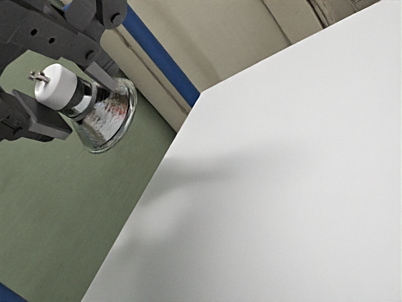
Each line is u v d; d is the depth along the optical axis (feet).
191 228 0.505
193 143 0.756
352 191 0.347
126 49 1.960
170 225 0.553
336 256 0.301
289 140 0.507
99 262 1.620
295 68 0.692
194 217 0.523
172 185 0.664
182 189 0.622
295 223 0.371
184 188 0.620
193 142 0.760
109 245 1.695
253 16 1.572
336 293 0.272
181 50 1.856
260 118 0.628
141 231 0.603
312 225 0.352
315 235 0.338
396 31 0.523
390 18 0.570
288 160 0.471
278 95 0.650
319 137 0.461
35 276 1.361
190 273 0.426
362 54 0.546
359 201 0.331
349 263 0.286
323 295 0.279
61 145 1.666
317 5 1.436
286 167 0.462
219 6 1.598
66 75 0.514
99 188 1.761
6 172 1.410
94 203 1.709
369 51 0.537
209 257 0.426
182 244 0.488
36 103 0.509
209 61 1.842
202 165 0.642
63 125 0.544
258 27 1.603
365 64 0.516
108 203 1.774
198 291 0.390
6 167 1.417
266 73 0.781
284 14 1.490
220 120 0.752
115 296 0.495
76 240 1.567
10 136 0.422
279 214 0.401
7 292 0.720
